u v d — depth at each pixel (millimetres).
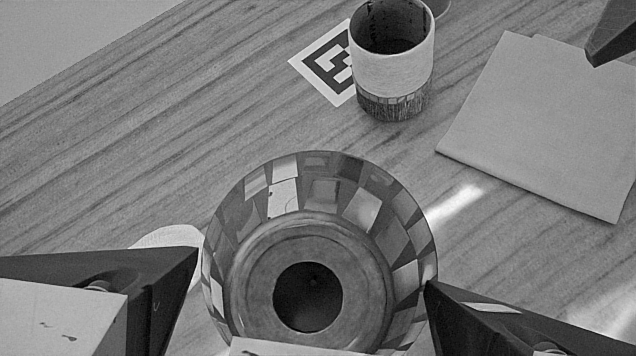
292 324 154
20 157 582
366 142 520
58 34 599
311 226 123
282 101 561
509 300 428
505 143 490
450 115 519
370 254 122
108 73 621
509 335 98
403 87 475
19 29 570
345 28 595
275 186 149
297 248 124
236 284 124
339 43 586
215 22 633
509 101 511
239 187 173
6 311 74
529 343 104
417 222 164
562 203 450
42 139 589
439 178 489
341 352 60
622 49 136
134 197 533
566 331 109
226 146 544
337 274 123
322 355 59
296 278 156
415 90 484
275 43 601
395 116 513
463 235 460
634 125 475
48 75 628
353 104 544
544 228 451
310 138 533
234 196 168
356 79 498
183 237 493
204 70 599
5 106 622
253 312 124
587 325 410
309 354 58
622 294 416
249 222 133
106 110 594
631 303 412
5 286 79
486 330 104
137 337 95
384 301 122
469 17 574
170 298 116
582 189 451
